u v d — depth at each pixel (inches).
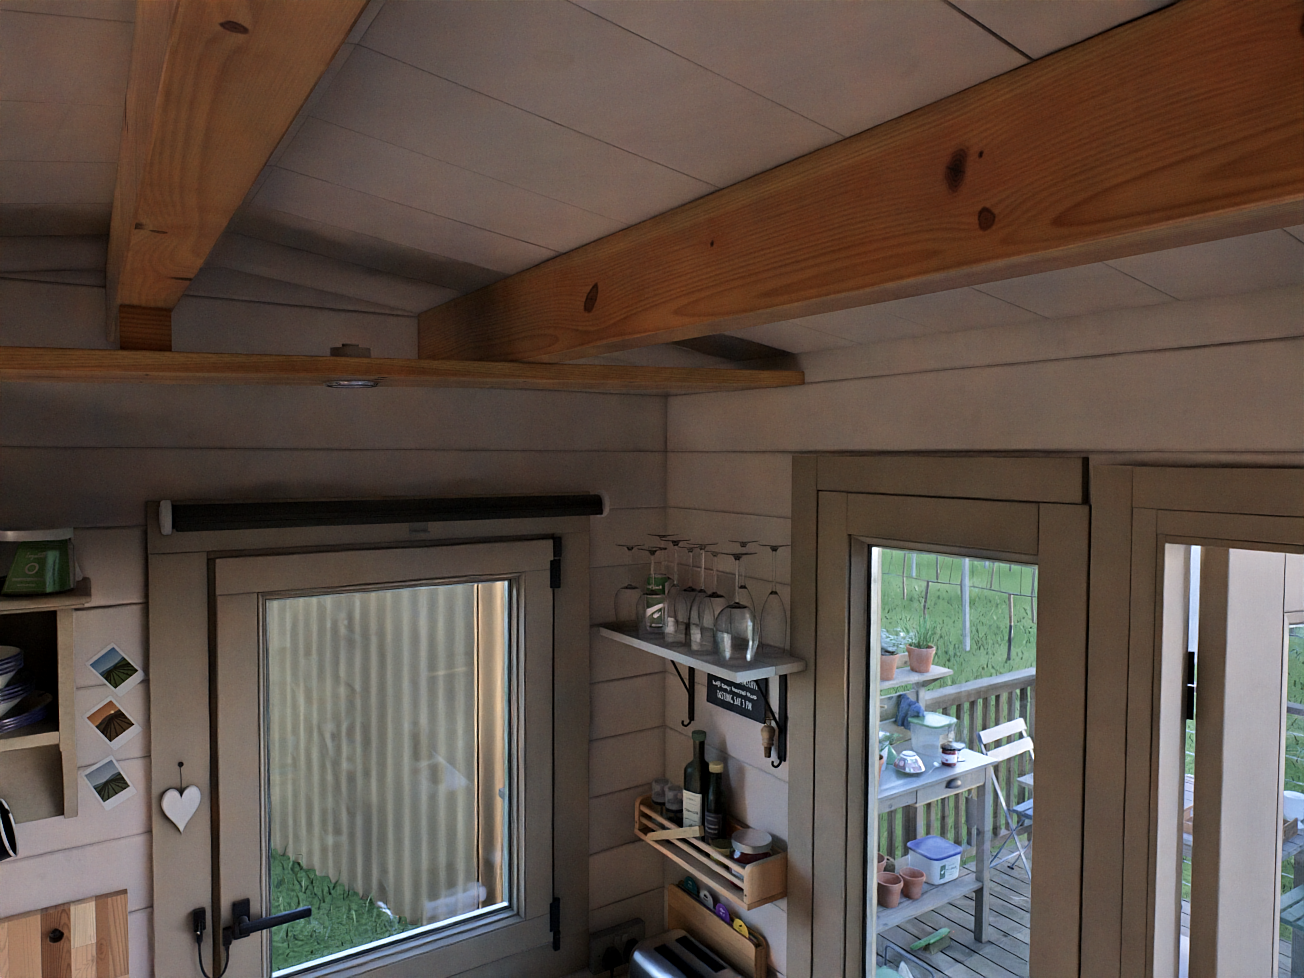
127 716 61.18
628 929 84.23
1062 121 24.57
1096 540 49.15
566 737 80.30
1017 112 25.74
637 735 85.59
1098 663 49.16
